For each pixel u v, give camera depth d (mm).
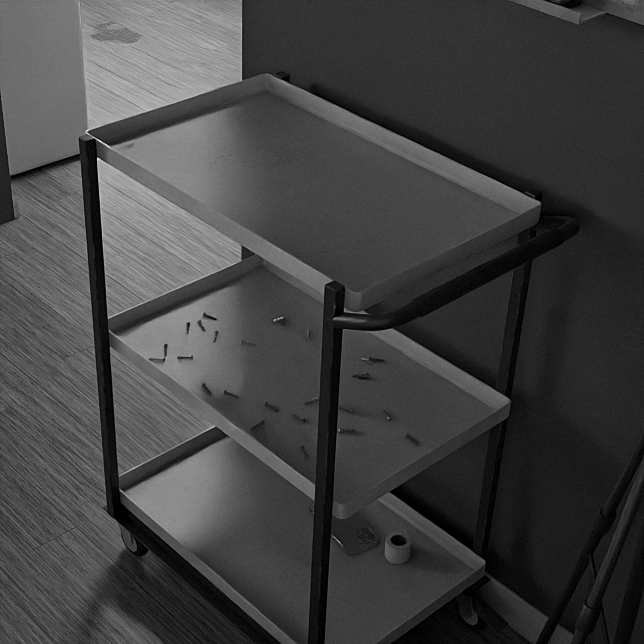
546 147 1861
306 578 2235
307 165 1976
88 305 3174
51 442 2720
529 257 1722
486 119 1930
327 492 1805
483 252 2040
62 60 3640
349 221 1830
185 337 2208
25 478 2619
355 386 2107
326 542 1863
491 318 2083
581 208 1854
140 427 2774
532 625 2278
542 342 2015
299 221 1825
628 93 1719
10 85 3554
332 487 1808
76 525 2508
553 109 1826
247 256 2551
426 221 1839
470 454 2252
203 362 2148
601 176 1805
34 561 2420
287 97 2183
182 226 3528
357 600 2196
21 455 2680
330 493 1811
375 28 2038
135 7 4974
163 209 3606
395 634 2112
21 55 3536
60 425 2769
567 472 2082
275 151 2013
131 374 2937
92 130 1990
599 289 1885
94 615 2311
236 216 1830
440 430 2016
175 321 2249
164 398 2865
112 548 2457
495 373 2125
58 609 2320
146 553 2427
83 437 2738
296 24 2179
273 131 2075
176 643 2263
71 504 2558
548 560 2199
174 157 1982
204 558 2267
